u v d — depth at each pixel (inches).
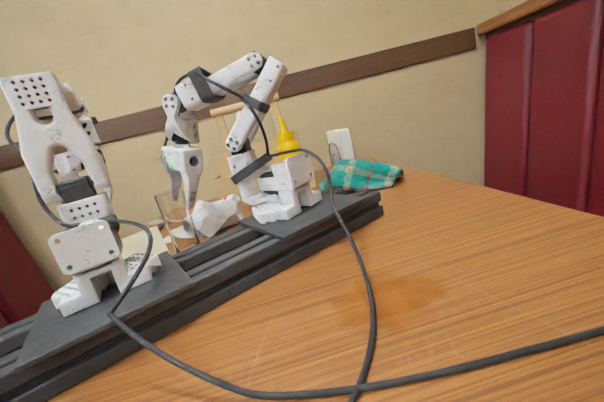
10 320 32.01
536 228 13.23
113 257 12.46
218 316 12.88
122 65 35.10
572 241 11.70
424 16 38.31
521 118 35.18
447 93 40.84
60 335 10.86
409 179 25.38
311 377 8.68
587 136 28.49
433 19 38.54
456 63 40.13
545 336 8.06
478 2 38.81
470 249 12.95
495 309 9.39
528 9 31.57
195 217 23.26
